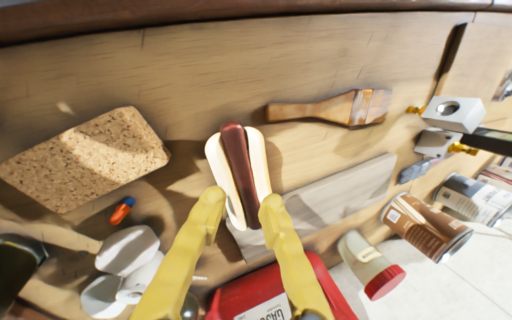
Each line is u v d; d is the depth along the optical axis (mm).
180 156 169
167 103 144
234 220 177
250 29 140
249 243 243
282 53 157
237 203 174
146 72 129
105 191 133
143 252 183
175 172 175
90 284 187
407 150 306
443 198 431
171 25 122
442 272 384
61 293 193
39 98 114
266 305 253
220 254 259
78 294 202
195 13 115
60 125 125
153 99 139
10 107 110
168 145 160
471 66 244
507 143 232
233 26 135
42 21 90
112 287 189
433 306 333
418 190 405
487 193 361
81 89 120
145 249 183
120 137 119
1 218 137
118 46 117
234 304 259
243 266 295
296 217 253
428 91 252
